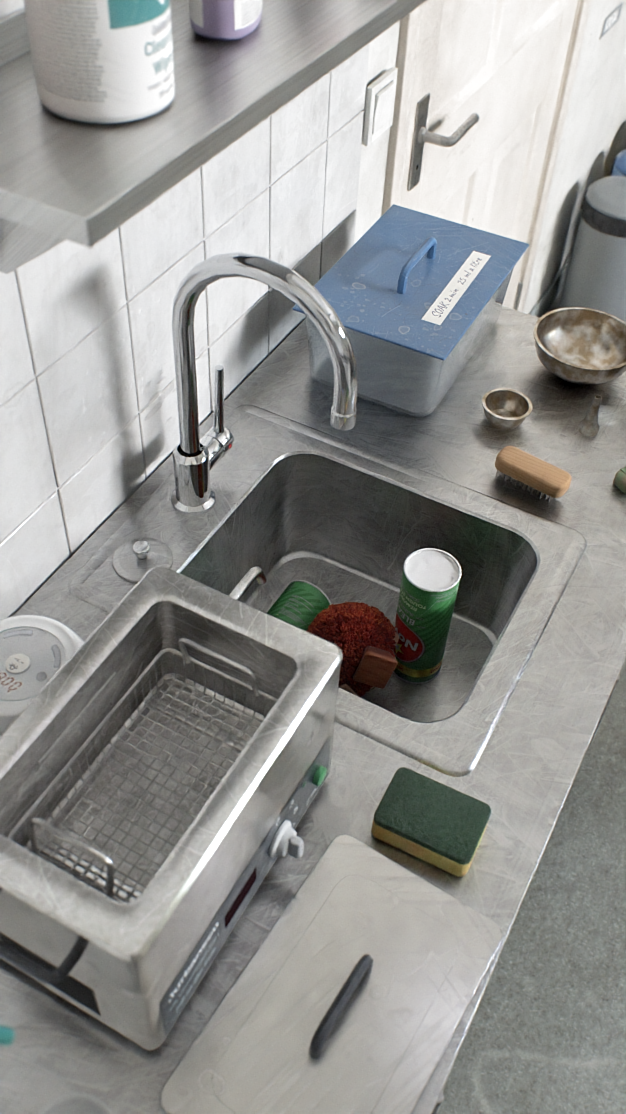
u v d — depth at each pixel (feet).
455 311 4.389
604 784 6.687
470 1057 5.518
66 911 2.279
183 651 2.909
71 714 2.705
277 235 4.416
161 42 2.369
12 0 2.604
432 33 5.161
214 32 2.747
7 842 2.389
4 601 3.616
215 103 2.529
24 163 2.285
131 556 3.845
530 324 5.033
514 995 5.749
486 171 6.862
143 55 2.341
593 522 4.115
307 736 2.798
